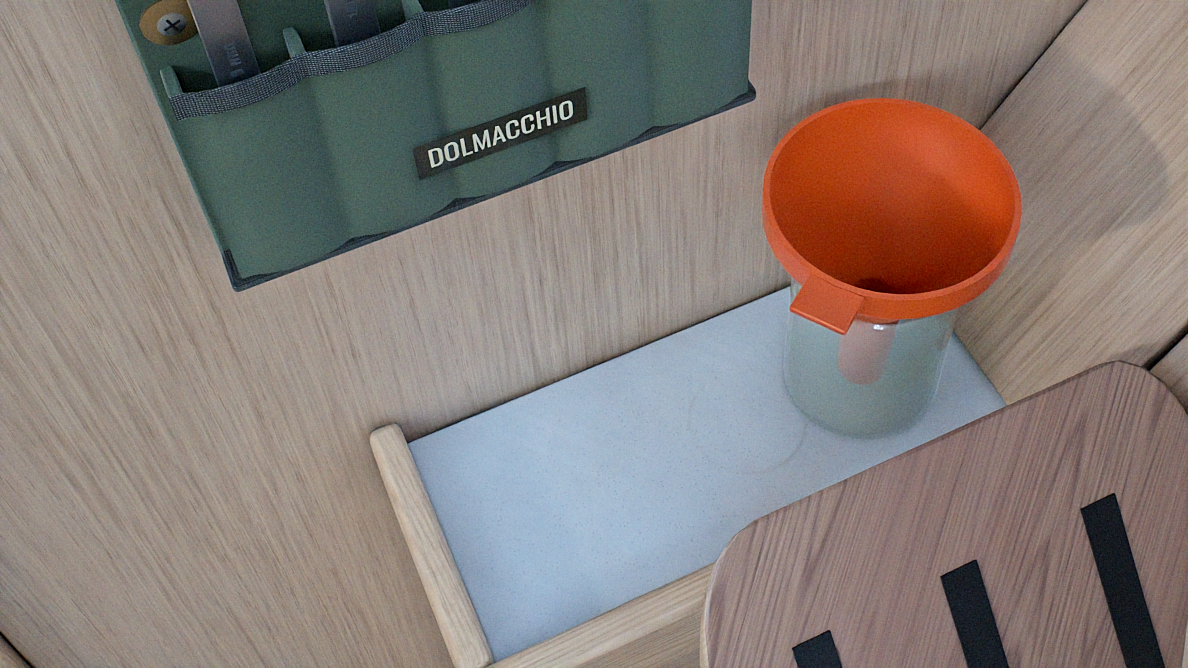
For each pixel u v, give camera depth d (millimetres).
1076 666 544
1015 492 531
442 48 439
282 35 429
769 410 633
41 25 399
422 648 787
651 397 639
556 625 574
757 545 502
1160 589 553
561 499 609
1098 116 604
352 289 540
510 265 573
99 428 533
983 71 622
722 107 521
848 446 621
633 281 620
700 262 632
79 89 420
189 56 420
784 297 671
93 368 509
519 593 583
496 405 643
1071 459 537
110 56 416
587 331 632
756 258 650
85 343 498
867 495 513
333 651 743
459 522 603
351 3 420
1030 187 627
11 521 550
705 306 660
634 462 619
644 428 629
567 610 578
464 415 637
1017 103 635
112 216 461
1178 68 579
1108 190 598
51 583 591
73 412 521
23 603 592
